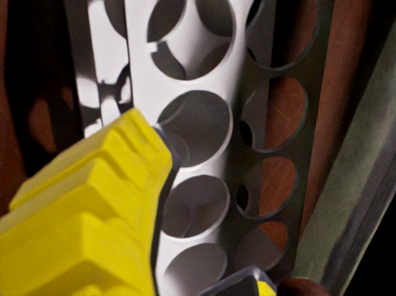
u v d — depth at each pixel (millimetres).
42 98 285
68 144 308
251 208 361
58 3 263
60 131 301
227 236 295
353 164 504
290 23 344
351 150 490
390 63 452
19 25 259
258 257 349
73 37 270
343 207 535
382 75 455
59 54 277
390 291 2291
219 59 324
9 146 290
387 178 539
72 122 302
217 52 320
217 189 385
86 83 288
